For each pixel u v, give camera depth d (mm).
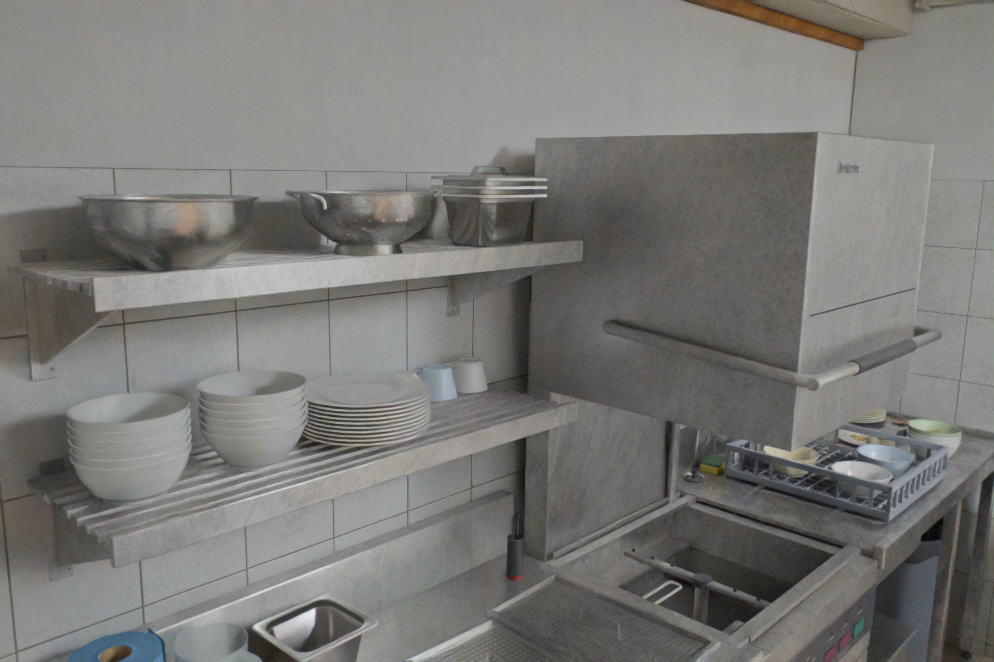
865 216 1652
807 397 1571
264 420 1265
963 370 3139
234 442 1267
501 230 1604
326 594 1658
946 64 3057
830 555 2136
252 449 1277
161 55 1341
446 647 1653
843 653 1985
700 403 1676
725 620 2250
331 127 1590
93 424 1121
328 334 1647
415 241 1705
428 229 1797
